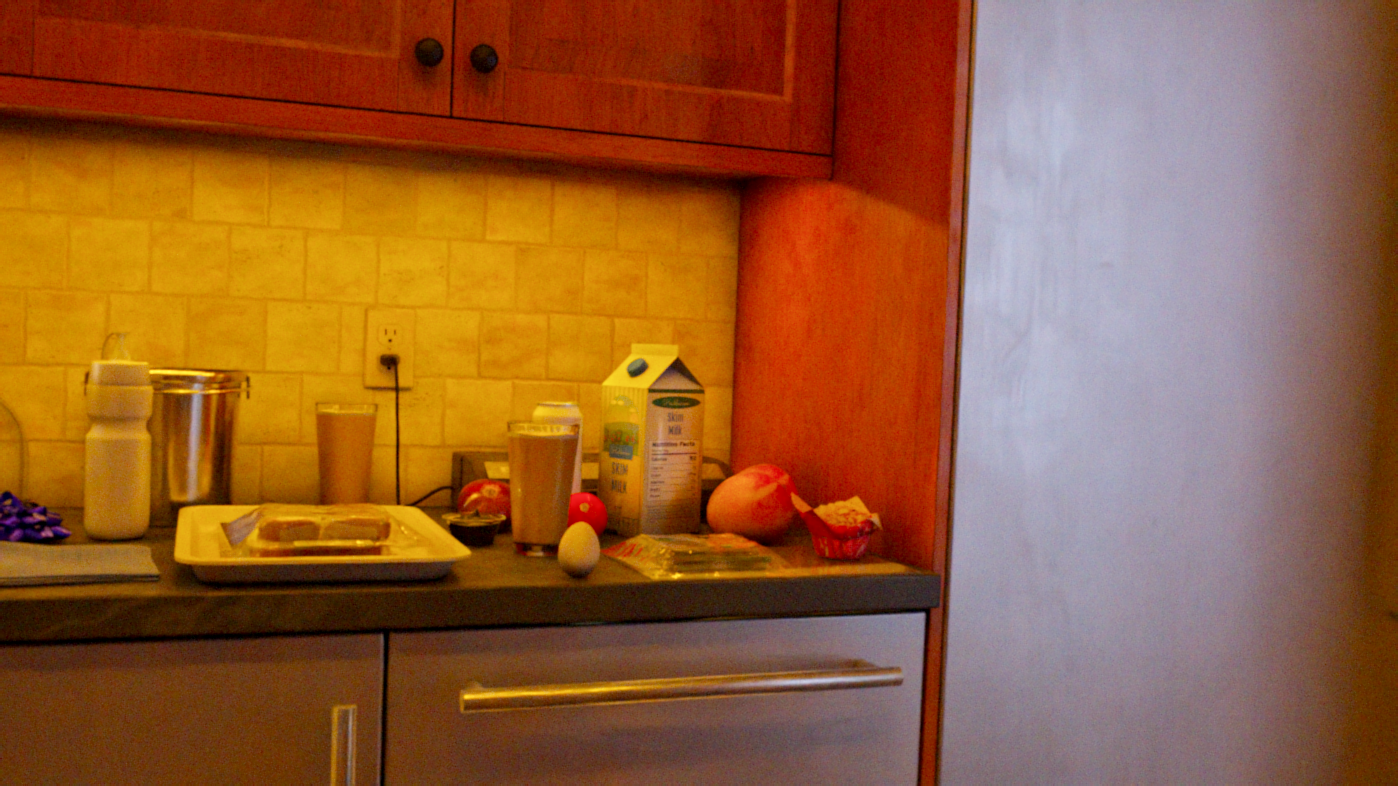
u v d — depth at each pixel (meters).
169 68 1.471
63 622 1.170
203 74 1.484
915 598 1.485
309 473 1.855
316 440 1.857
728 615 1.404
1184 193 1.623
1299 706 1.734
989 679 1.556
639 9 1.666
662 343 2.035
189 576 1.290
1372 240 1.739
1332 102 1.702
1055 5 1.542
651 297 2.025
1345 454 1.740
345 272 1.859
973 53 1.506
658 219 2.022
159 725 1.227
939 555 1.522
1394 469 1.774
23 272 1.712
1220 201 1.644
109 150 1.742
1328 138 1.703
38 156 1.711
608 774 1.390
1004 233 1.532
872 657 1.497
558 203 1.965
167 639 1.228
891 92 1.633
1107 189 1.581
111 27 1.448
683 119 1.693
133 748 1.220
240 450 1.821
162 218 1.769
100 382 1.469
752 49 1.723
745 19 1.718
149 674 1.222
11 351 1.711
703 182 2.046
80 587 1.211
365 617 1.266
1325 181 1.704
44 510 1.450
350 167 1.854
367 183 1.864
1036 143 1.542
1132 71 1.586
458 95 1.588
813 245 1.827
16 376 1.715
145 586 1.230
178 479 1.603
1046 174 1.549
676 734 1.416
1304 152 1.689
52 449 1.735
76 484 1.748
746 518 1.628
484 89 1.599
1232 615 1.684
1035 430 1.561
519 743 1.353
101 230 1.743
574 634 1.369
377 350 1.875
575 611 1.342
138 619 1.193
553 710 1.365
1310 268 1.702
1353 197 1.723
